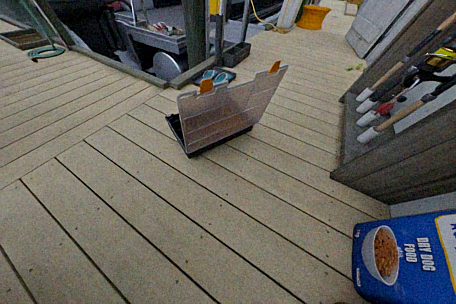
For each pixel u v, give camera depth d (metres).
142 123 0.799
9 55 1.249
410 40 0.688
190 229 0.490
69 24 1.625
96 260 0.429
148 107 0.888
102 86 1.011
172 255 0.444
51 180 0.575
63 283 0.396
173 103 0.925
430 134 0.360
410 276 0.312
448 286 0.260
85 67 1.174
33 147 0.669
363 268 0.408
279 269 0.435
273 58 1.468
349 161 0.594
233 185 0.595
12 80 1.009
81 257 0.432
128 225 0.489
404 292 0.310
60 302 0.374
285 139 0.771
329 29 2.339
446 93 0.582
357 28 1.751
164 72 2.112
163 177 0.604
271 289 0.407
